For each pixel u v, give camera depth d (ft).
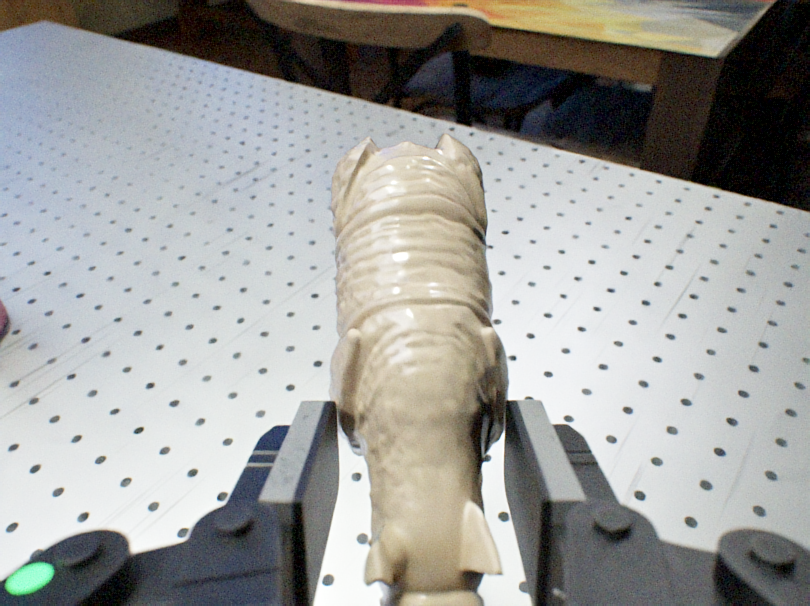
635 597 0.224
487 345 0.391
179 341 1.339
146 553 0.274
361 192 0.442
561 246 1.557
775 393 1.147
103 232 1.714
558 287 1.427
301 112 2.339
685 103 3.023
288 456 0.329
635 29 3.194
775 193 5.580
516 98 5.166
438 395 0.362
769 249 1.506
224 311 1.414
